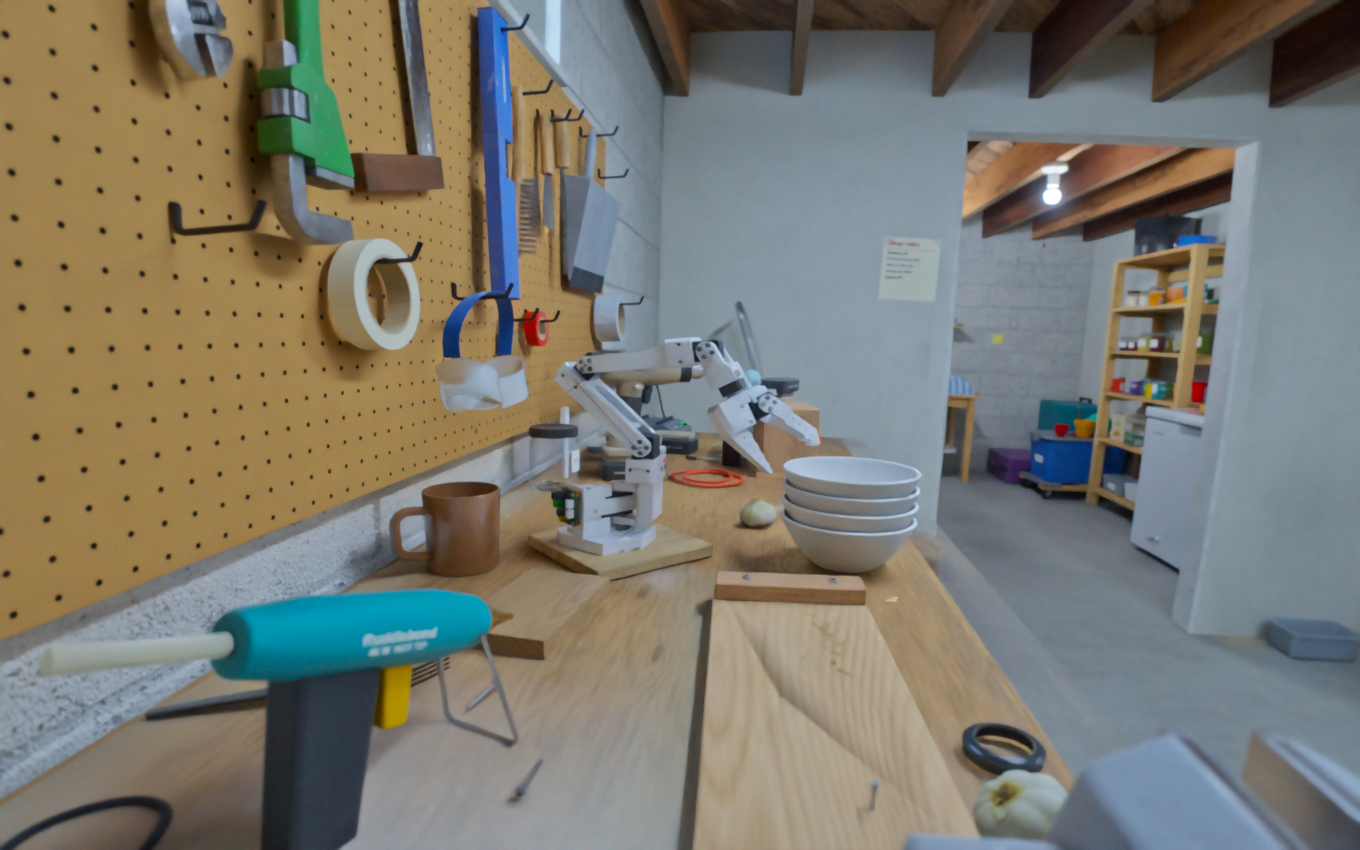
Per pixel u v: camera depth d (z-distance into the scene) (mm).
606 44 1581
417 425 763
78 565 373
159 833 319
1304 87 2018
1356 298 2252
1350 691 2060
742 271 2473
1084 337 5480
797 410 1215
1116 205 4034
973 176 4312
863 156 2363
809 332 2482
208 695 456
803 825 329
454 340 754
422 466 779
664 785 383
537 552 790
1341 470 2350
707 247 2473
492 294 839
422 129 707
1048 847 219
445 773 387
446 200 800
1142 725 1888
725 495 1096
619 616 617
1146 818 193
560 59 1248
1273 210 2239
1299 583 2430
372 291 660
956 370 5643
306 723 300
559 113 1145
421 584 679
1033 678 2167
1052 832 227
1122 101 2239
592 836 341
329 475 608
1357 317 2262
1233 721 1902
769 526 924
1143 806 198
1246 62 2172
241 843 322
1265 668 2227
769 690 459
